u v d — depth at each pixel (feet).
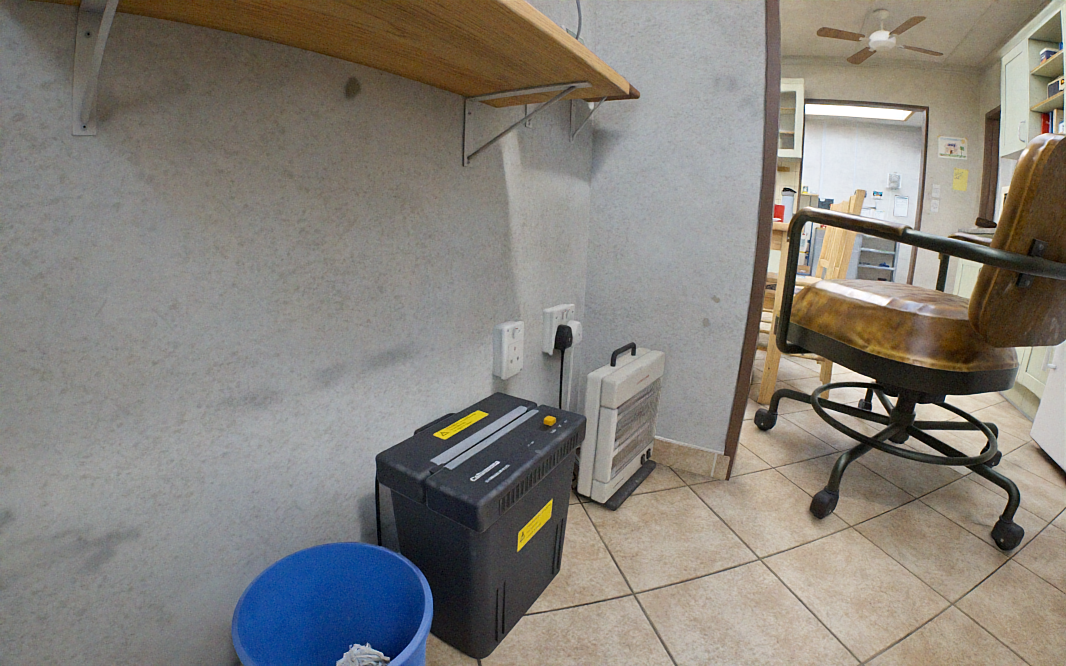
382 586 1.891
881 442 3.256
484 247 2.937
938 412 5.266
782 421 5.213
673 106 3.621
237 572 1.690
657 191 3.861
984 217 9.849
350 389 2.168
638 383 3.571
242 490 1.702
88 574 1.133
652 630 2.362
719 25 3.246
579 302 4.366
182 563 1.465
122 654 1.210
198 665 1.501
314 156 1.785
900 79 10.830
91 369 1.155
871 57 10.975
